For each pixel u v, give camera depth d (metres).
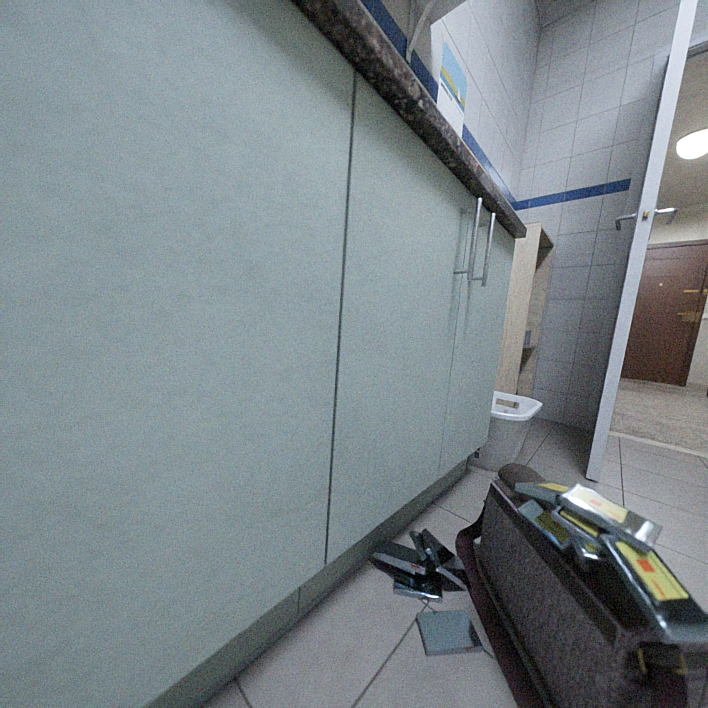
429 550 0.628
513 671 0.472
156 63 0.221
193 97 0.242
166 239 0.243
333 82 0.342
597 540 0.373
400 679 0.452
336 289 0.395
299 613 0.529
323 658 0.472
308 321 0.367
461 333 0.739
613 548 0.356
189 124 0.243
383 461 0.551
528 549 0.505
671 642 0.291
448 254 0.622
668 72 0.942
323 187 0.354
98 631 0.248
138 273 0.232
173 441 0.270
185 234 0.252
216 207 0.268
